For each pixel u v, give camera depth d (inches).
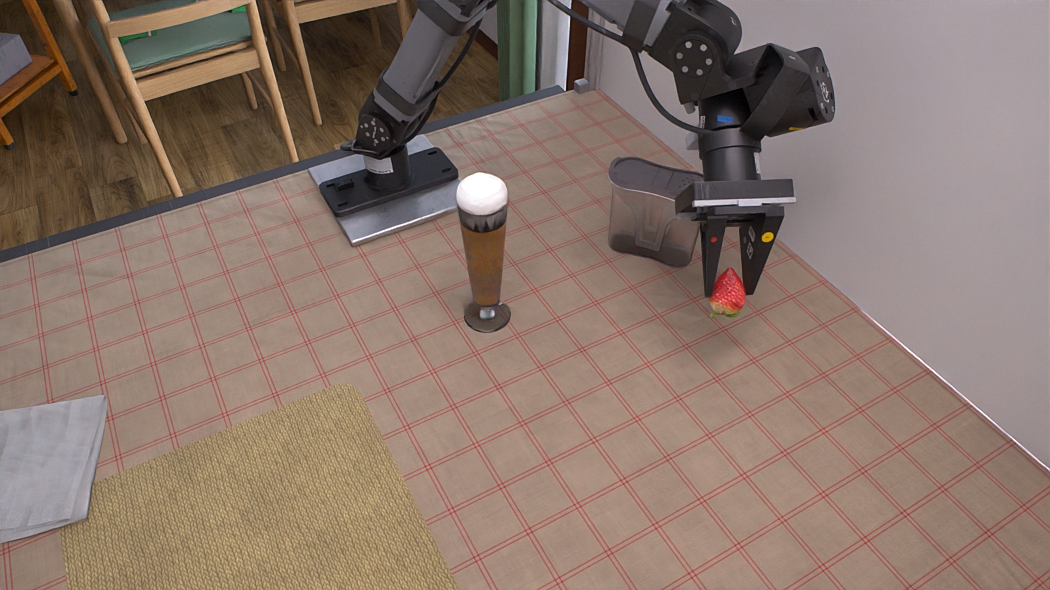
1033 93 24.50
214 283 35.99
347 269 36.73
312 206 40.11
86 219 86.38
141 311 34.68
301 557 26.31
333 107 103.31
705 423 30.55
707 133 28.36
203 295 35.42
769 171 37.22
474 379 32.05
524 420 30.60
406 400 31.25
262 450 29.36
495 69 110.81
